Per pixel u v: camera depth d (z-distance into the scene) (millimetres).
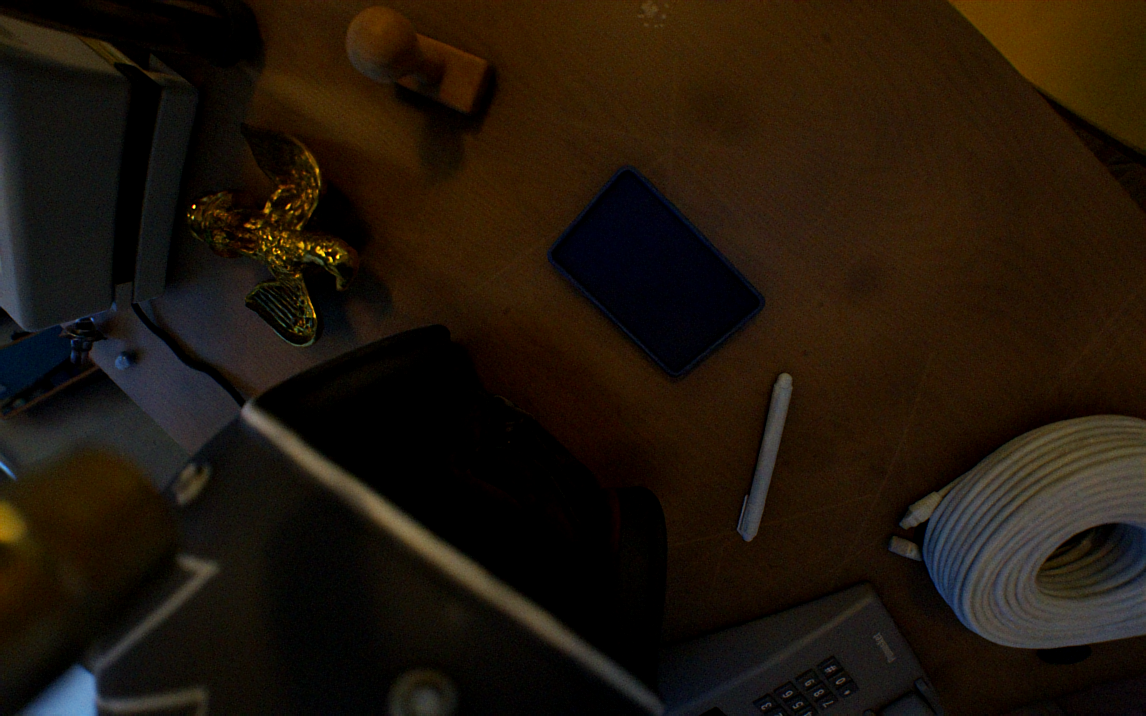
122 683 84
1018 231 184
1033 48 193
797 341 238
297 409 170
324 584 89
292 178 245
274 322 293
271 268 274
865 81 179
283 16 229
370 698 80
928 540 249
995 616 218
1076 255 179
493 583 96
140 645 85
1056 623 207
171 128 252
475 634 91
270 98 253
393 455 306
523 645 95
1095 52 186
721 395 262
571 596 270
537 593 289
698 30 189
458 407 273
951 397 226
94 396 1804
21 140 176
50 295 240
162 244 308
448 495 349
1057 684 289
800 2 172
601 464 305
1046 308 193
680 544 318
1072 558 224
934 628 295
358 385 191
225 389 367
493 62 217
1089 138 624
